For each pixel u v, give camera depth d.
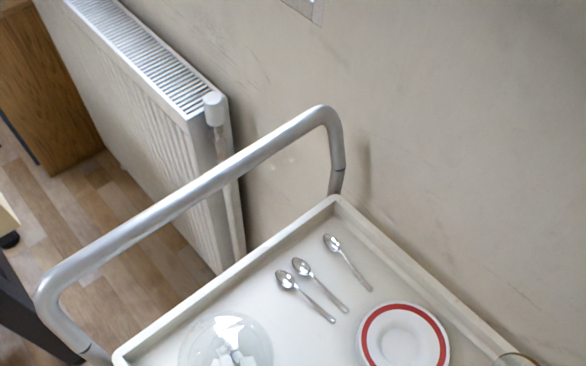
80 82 1.164
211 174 0.380
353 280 0.479
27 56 1.262
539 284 0.421
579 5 0.264
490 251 0.448
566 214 0.354
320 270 0.486
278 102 0.611
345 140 0.537
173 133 0.749
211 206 0.863
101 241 0.345
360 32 0.416
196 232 1.107
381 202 0.552
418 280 0.466
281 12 0.492
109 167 1.634
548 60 0.297
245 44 0.591
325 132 0.561
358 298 0.468
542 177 0.352
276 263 0.491
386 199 0.540
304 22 0.471
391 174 0.504
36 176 1.612
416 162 0.459
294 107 0.585
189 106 0.672
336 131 0.452
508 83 0.329
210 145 0.731
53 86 1.375
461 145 0.398
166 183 1.038
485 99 0.352
